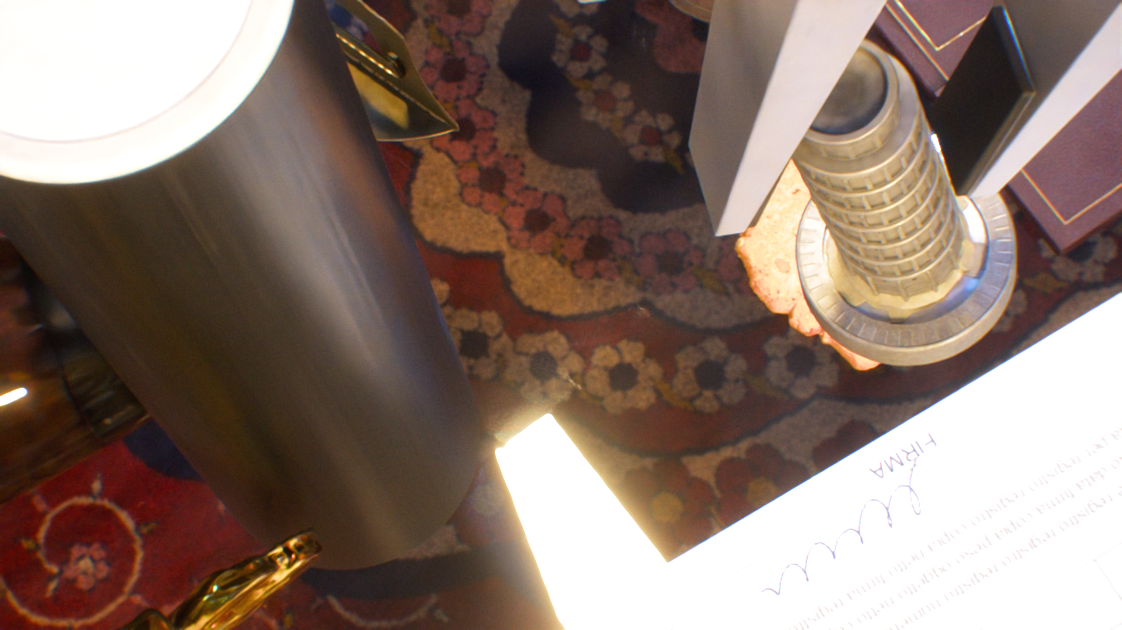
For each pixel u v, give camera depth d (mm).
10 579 1509
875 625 702
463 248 1549
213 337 518
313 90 466
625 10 1588
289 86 452
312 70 462
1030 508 708
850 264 414
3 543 1515
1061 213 726
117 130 435
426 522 703
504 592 1484
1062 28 351
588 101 1572
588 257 1541
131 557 1507
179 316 503
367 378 584
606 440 1507
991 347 1506
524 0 1595
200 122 434
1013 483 710
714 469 1497
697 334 1522
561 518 1495
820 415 1502
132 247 465
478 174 1563
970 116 381
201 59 438
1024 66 364
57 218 452
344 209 511
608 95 1572
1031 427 714
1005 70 366
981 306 420
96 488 1521
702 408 1508
